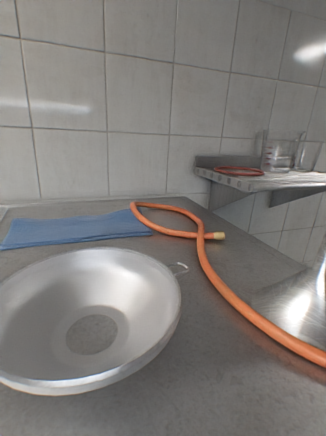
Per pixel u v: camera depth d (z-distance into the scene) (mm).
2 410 174
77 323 257
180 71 707
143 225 530
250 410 183
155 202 730
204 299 305
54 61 596
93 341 236
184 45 686
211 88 757
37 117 624
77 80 627
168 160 791
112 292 310
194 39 690
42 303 259
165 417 175
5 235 457
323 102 927
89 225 516
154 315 249
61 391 144
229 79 768
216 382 202
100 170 727
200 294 314
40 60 586
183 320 269
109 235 474
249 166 894
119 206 673
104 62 634
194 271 367
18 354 218
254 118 847
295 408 186
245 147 876
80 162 699
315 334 237
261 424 174
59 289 310
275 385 202
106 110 677
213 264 390
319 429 173
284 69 821
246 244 471
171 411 179
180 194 851
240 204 961
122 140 718
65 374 203
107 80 650
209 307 291
